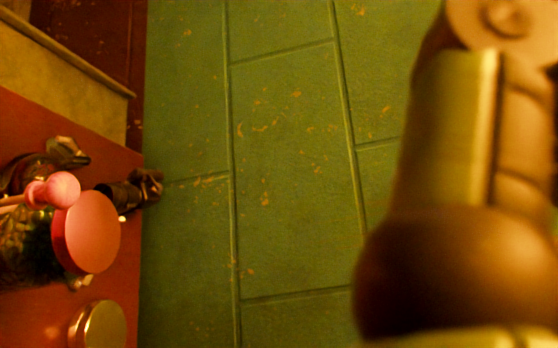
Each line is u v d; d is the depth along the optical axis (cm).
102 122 80.1
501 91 5.8
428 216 5.0
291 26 89.8
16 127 60.0
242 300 73.5
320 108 82.0
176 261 78.6
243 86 87.7
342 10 88.2
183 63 93.3
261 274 74.2
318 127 80.8
